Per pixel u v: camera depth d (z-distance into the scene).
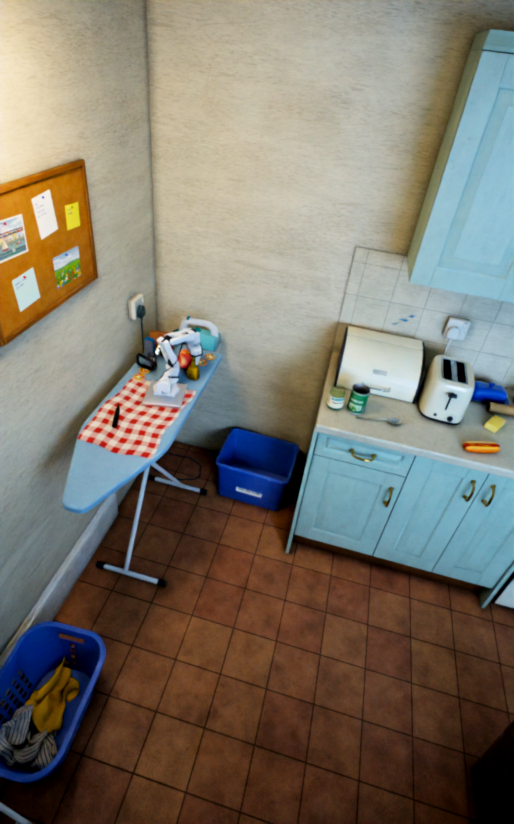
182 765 1.682
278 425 2.708
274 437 2.770
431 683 1.988
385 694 1.936
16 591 1.741
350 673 1.987
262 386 2.572
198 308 2.384
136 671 1.910
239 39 1.685
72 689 1.823
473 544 2.073
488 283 1.666
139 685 1.871
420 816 1.636
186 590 2.208
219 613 2.136
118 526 2.450
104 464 1.638
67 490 1.532
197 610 2.137
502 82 1.336
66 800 1.576
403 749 1.789
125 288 2.043
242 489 2.592
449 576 2.230
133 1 1.612
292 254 2.098
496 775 1.554
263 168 1.918
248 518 2.574
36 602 1.905
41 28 1.233
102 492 1.540
